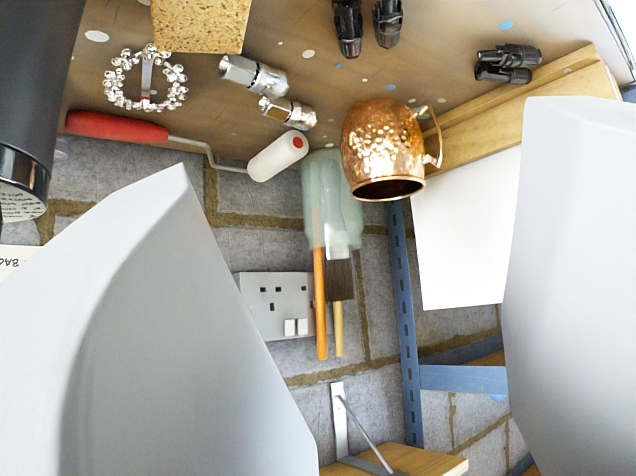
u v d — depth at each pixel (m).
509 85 0.361
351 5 0.237
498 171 0.402
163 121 0.390
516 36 0.288
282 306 0.485
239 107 0.383
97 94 0.318
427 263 0.475
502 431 0.812
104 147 0.416
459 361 0.733
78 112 0.328
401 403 0.625
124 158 0.429
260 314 0.463
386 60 0.324
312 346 0.541
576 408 0.053
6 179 0.102
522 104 0.365
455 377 0.550
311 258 0.573
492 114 0.394
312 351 0.539
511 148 0.389
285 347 0.514
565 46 0.297
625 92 0.370
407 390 0.619
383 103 0.379
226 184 0.511
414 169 0.373
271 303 0.483
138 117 0.373
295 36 0.283
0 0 0.099
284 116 0.365
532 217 0.064
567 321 0.052
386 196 0.439
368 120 0.374
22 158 0.109
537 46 0.301
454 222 0.446
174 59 0.291
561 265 0.051
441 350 0.719
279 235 0.547
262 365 0.057
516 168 0.384
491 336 0.845
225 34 0.233
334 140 0.487
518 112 0.369
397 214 0.666
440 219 0.463
